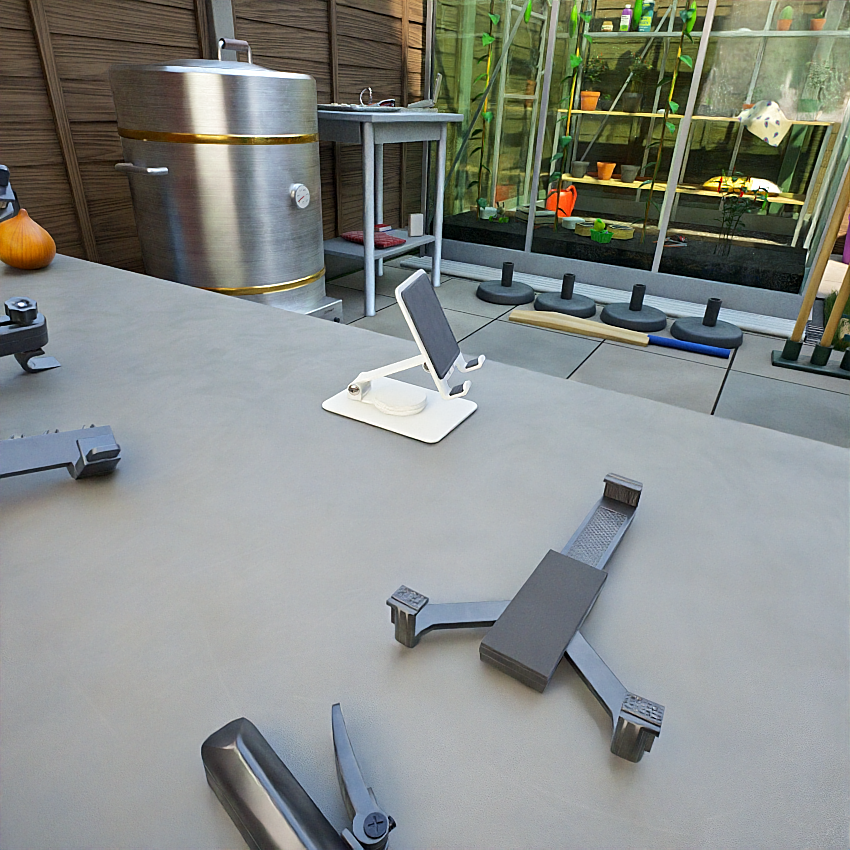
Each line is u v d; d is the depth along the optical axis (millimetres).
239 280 1733
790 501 379
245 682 248
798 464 420
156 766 216
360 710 238
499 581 306
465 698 245
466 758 223
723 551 334
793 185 4574
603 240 3066
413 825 202
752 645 275
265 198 1667
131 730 227
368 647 266
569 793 213
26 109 1688
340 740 212
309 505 356
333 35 2597
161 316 638
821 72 3845
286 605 286
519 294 2730
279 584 298
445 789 212
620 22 4523
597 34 4568
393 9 2917
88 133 1851
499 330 2428
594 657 253
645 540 339
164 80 1487
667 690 252
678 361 2207
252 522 340
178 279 1736
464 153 3800
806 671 264
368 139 2206
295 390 492
